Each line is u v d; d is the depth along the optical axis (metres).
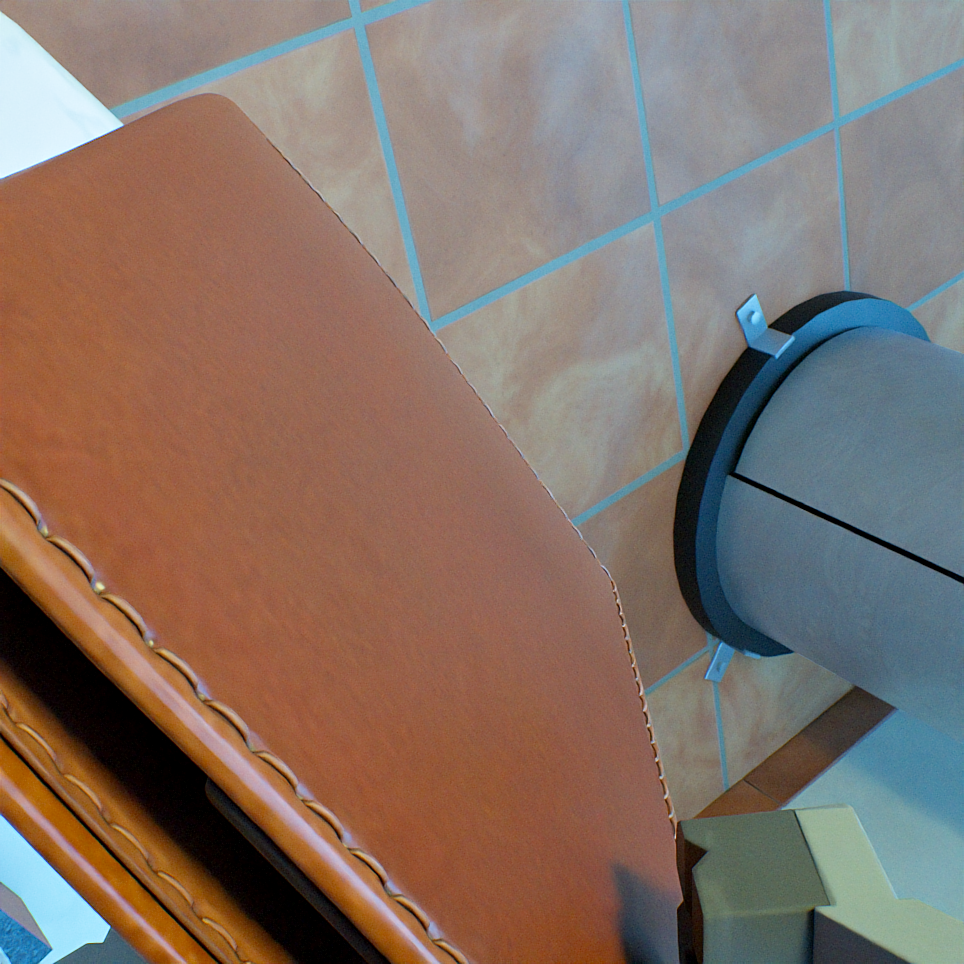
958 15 1.665
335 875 0.074
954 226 1.807
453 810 0.093
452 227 1.294
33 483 0.070
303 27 1.127
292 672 0.083
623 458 1.550
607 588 0.204
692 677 1.776
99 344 0.089
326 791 0.077
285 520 0.099
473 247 1.318
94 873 0.074
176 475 0.086
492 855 0.094
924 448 1.441
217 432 0.098
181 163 0.141
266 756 0.073
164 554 0.078
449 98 1.242
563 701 0.138
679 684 1.763
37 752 0.074
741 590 1.644
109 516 0.075
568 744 0.130
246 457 0.100
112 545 0.073
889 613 1.440
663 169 1.437
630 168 1.408
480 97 1.263
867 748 1.943
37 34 0.992
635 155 1.406
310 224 0.172
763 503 1.568
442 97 1.237
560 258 1.392
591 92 1.342
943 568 1.451
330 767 0.080
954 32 1.671
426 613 0.114
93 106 0.309
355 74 1.173
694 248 1.508
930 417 1.463
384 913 0.075
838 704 2.022
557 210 1.367
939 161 1.738
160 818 0.081
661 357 1.533
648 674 1.716
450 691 0.108
